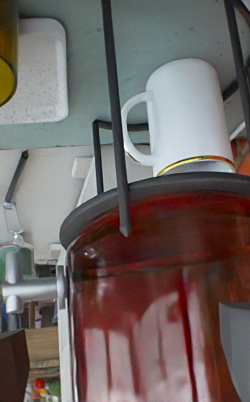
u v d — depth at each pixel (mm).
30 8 405
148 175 632
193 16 435
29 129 568
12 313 391
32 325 3994
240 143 712
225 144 467
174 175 344
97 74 493
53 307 5641
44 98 511
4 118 520
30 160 678
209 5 425
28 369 136
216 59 493
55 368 2538
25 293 397
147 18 431
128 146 464
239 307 115
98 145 551
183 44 467
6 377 116
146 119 578
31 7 404
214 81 489
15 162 678
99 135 558
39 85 491
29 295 398
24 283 399
